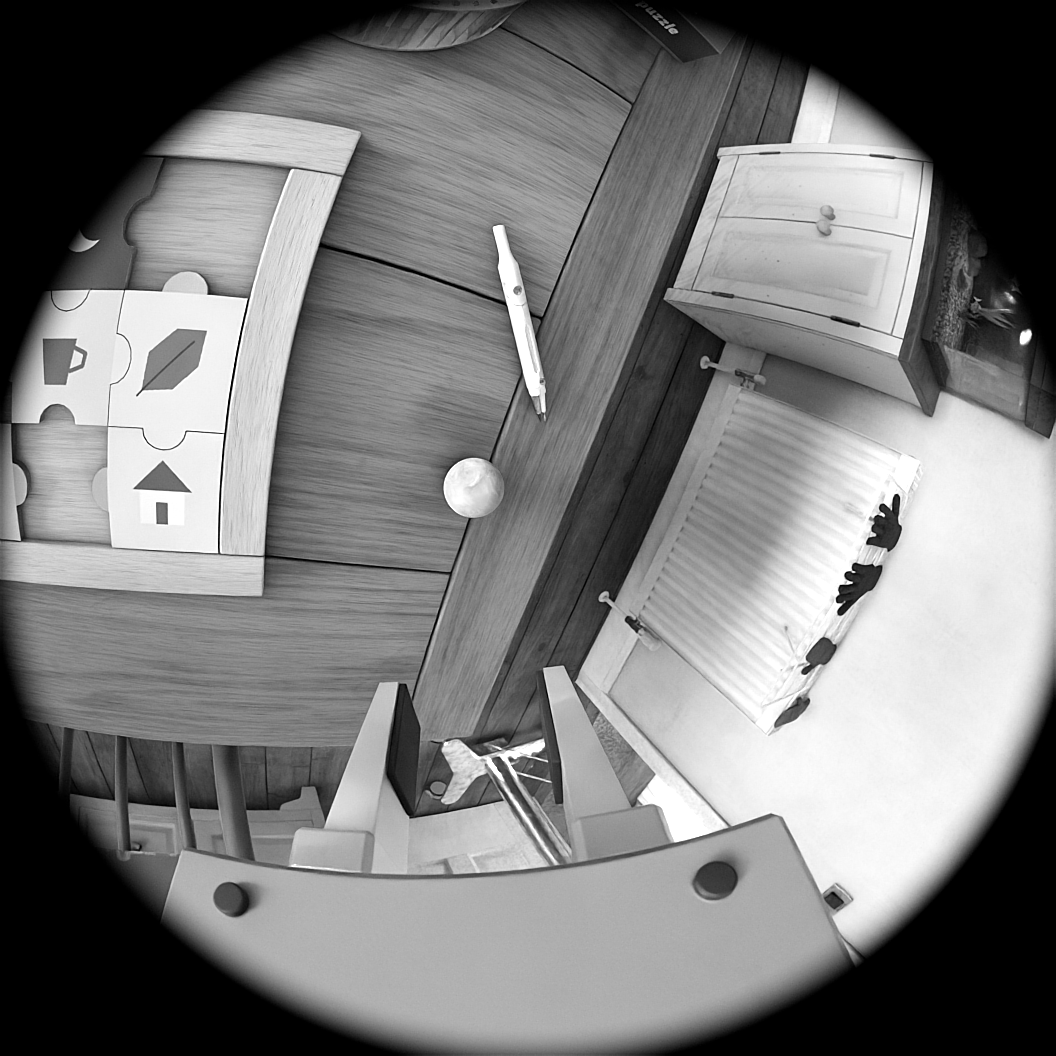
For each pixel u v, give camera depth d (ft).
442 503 0.996
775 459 3.681
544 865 5.553
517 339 0.881
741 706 3.648
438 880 0.173
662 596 4.538
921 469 2.717
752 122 3.302
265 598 0.882
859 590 2.563
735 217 3.251
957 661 2.454
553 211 0.801
